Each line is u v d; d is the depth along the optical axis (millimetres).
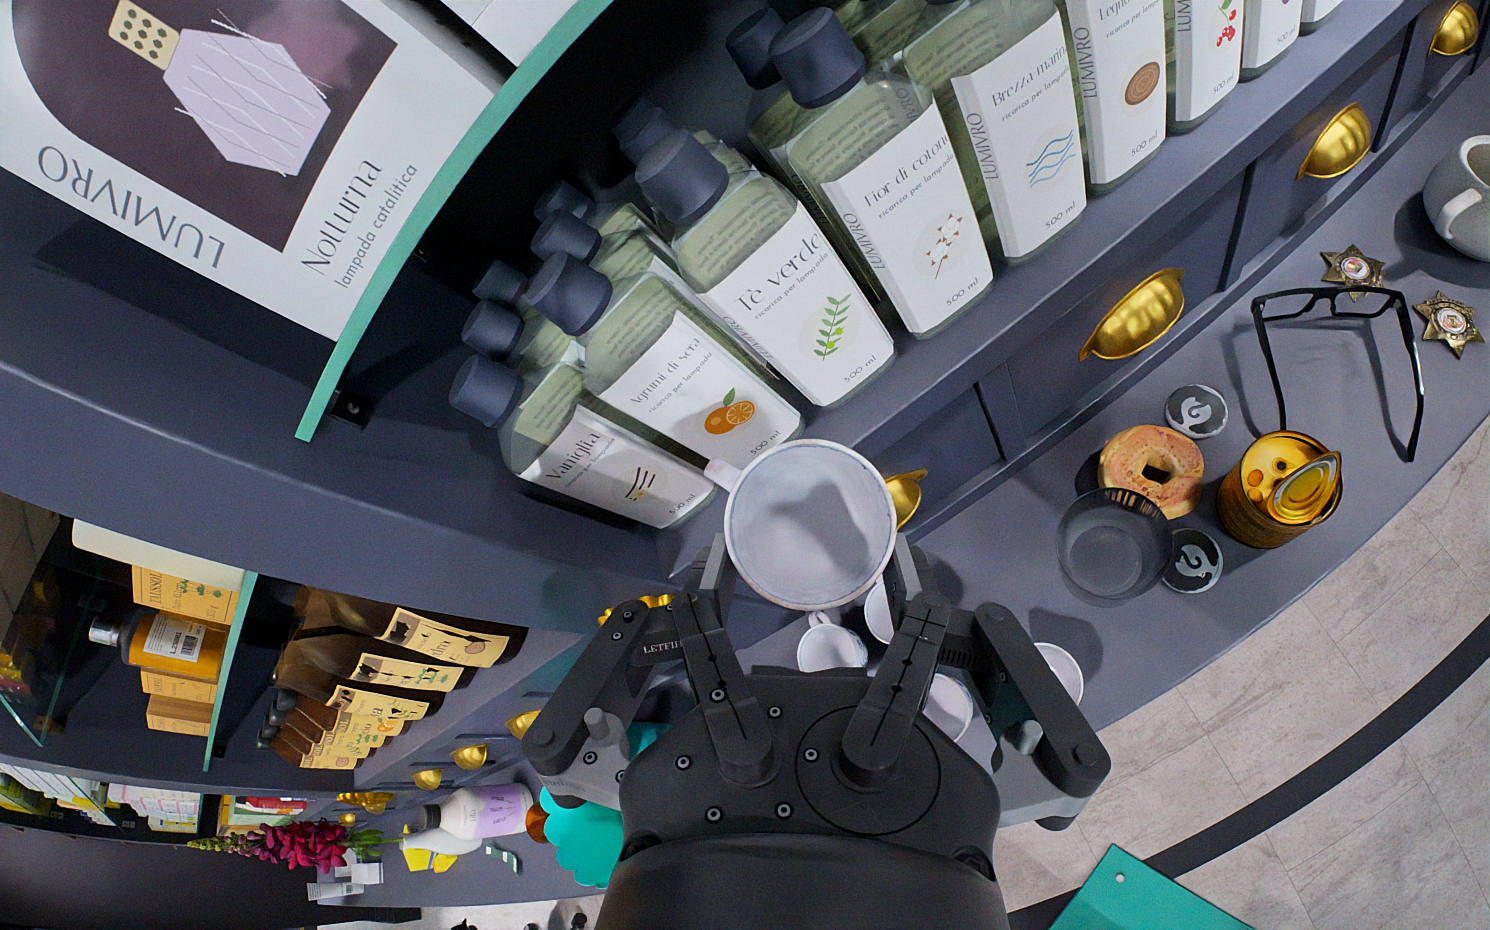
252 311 185
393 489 209
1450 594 436
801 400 333
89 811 577
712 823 79
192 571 220
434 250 359
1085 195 250
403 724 528
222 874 1324
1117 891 637
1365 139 196
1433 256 213
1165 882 593
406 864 837
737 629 474
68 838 833
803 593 181
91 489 120
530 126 335
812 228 208
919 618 127
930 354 283
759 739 89
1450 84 179
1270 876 485
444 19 155
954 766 85
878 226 210
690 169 177
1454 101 189
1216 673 702
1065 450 409
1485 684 338
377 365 243
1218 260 294
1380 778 425
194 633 328
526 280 325
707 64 342
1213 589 292
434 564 240
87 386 102
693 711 106
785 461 186
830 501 215
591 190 395
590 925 1313
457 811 565
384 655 390
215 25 80
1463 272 192
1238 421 315
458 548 237
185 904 1098
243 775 493
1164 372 370
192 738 460
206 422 142
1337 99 189
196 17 75
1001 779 86
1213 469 319
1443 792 330
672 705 574
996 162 200
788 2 318
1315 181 254
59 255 101
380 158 135
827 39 150
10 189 81
